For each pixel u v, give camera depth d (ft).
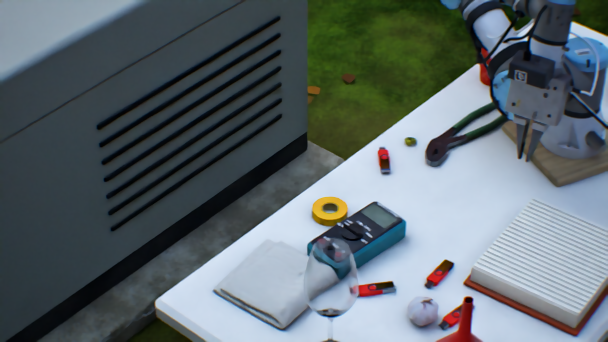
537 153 7.476
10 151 8.238
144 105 9.139
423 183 7.337
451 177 7.379
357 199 7.227
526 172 7.411
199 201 10.199
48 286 9.142
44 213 8.771
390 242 6.863
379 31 13.200
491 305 6.526
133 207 9.550
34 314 9.147
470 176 7.385
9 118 8.082
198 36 9.285
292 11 10.080
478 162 7.491
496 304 6.531
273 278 6.612
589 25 13.309
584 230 6.780
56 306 9.323
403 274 6.725
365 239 6.756
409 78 12.497
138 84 8.985
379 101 12.185
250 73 9.997
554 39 6.564
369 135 11.750
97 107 8.743
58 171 8.703
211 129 9.876
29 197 8.577
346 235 6.757
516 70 6.490
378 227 6.833
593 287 6.417
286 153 10.911
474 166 7.461
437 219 7.081
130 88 8.935
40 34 8.265
